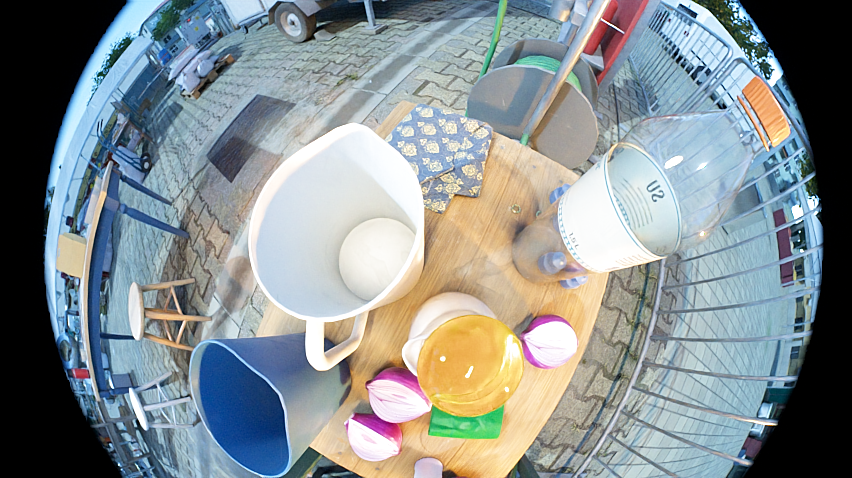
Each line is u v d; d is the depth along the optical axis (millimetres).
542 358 217
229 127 1129
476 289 291
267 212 155
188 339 730
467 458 225
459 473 216
